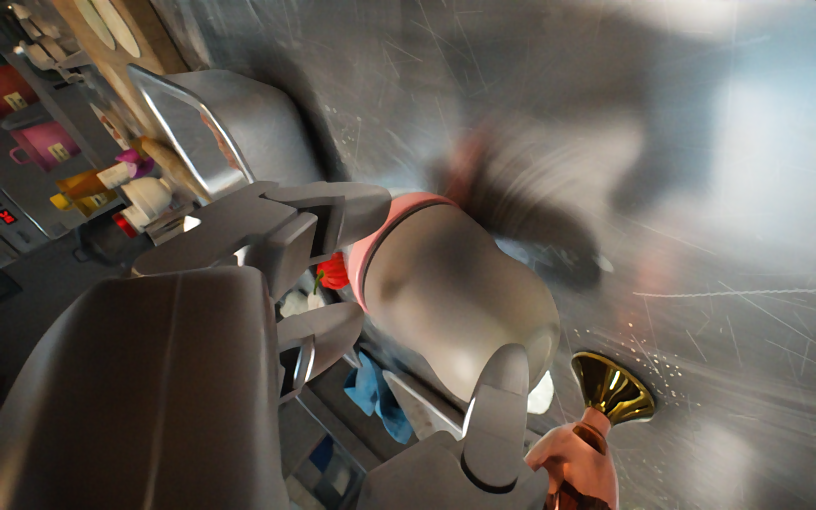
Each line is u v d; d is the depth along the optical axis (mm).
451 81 202
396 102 241
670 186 158
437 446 93
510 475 91
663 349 211
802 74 114
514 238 240
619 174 170
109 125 993
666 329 201
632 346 225
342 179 350
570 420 324
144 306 73
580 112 165
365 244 212
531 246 234
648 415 239
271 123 295
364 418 1325
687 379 211
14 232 1942
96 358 62
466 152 225
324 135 326
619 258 195
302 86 305
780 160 129
